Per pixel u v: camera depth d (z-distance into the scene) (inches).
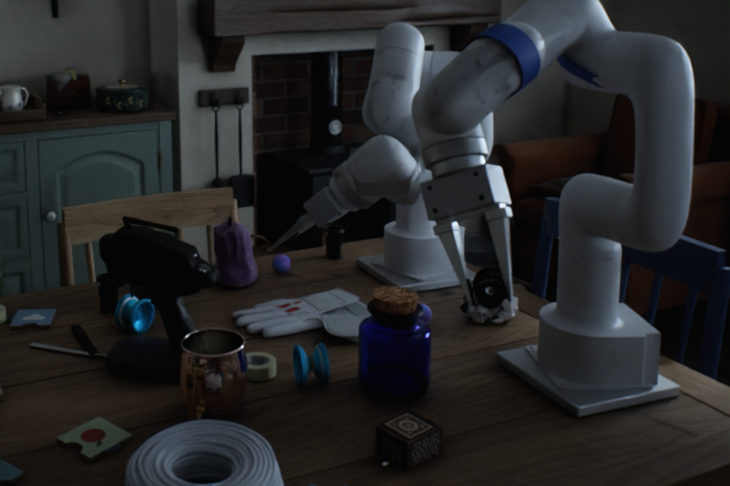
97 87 113.97
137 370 46.62
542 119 160.08
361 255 67.10
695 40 134.64
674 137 38.57
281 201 131.41
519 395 44.24
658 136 38.55
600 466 37.73
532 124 159.29
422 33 130.42
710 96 132.88
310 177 122.46
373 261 63.24
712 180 113.84
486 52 37.79
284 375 47.00
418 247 59.91
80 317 55.71
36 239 106.84
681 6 136.56
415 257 60.08
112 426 41.44
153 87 127.67
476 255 129.63
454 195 38.40
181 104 116.59
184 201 68.38
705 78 133.47
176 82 117.02
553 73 159.59
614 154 133.03
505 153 132.10
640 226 39.75
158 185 112.26
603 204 41.86
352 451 39.29
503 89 37.35
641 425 41.09
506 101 156.13
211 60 116.54
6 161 104.18
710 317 51.90
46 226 107.11
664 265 55.62
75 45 123.64
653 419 41.62
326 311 54.31
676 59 38.28
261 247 120.72
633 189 39.88
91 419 42.65
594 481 36.62
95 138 108.04
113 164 109.56
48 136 105.65
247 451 35.63
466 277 38.28
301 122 139.45
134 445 40.16
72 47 123.51
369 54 142.75
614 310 44.03
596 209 42.18
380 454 39.06
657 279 56.23
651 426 40.98
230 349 44.32
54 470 38.22
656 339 43.44
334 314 55.19
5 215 105.15
